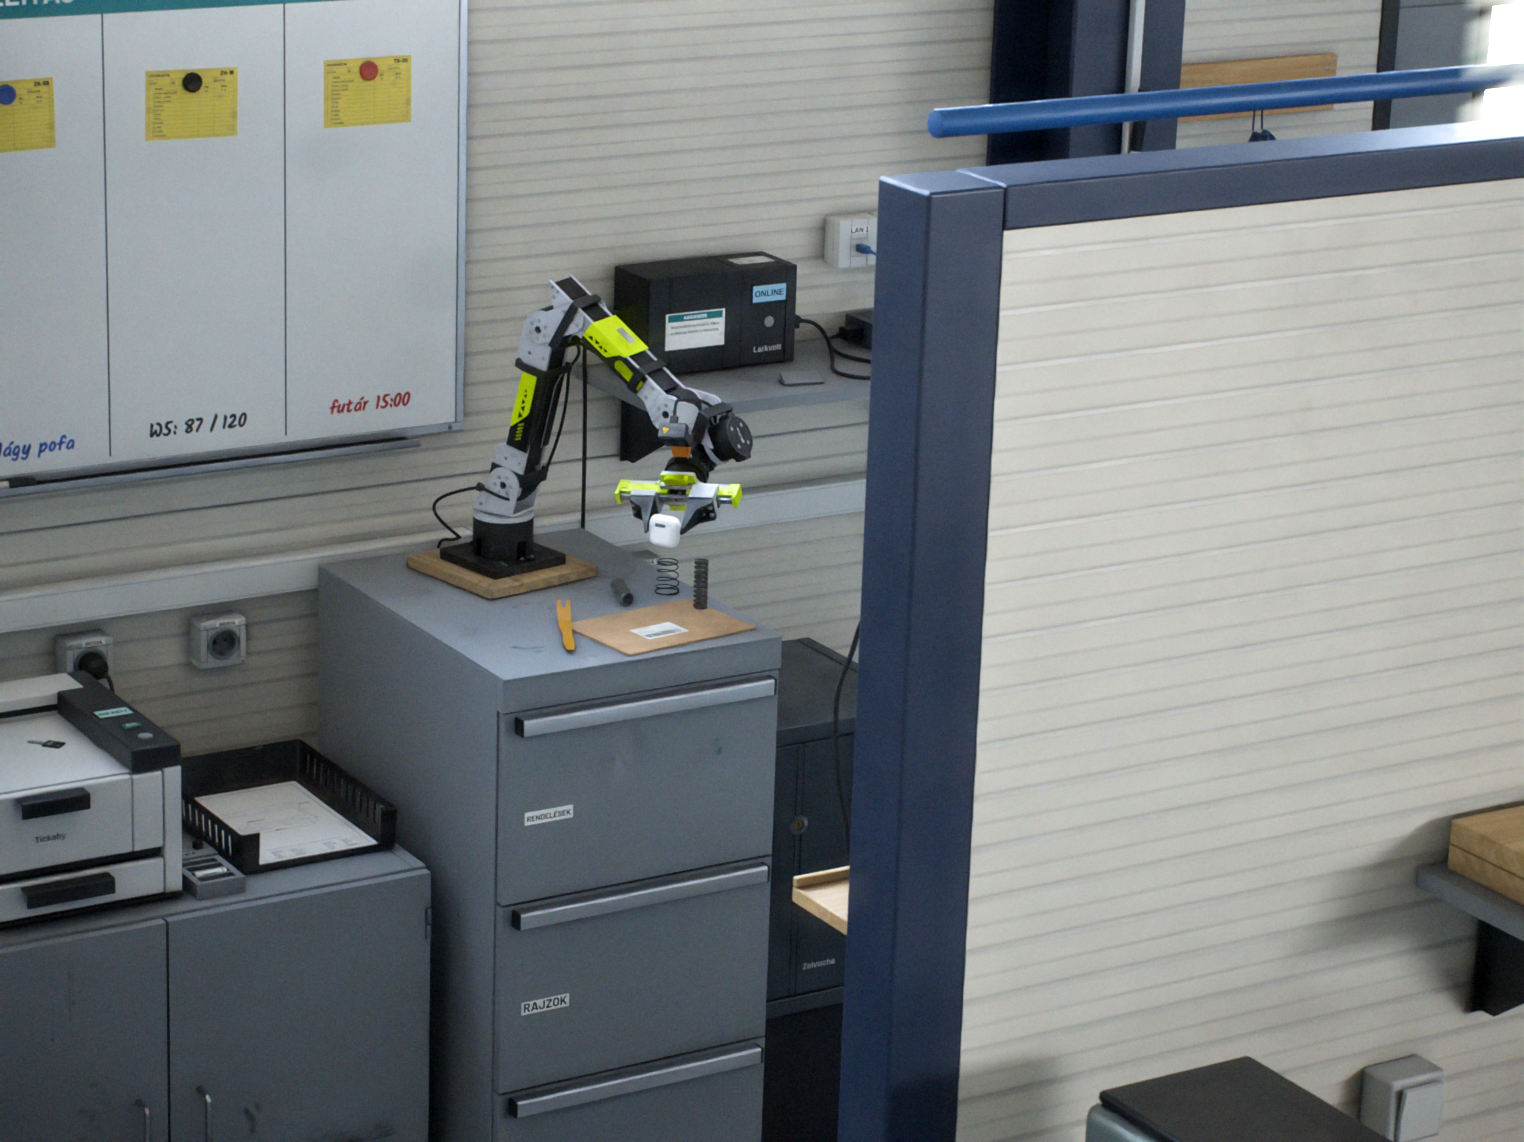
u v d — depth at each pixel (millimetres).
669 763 5781
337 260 6030
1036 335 3397
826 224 6501
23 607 5884
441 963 5885
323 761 6025
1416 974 3863
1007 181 3354
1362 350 3601
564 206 6235
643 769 5759
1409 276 3606
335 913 5695
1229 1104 3439
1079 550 3490
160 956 5561
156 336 5905
